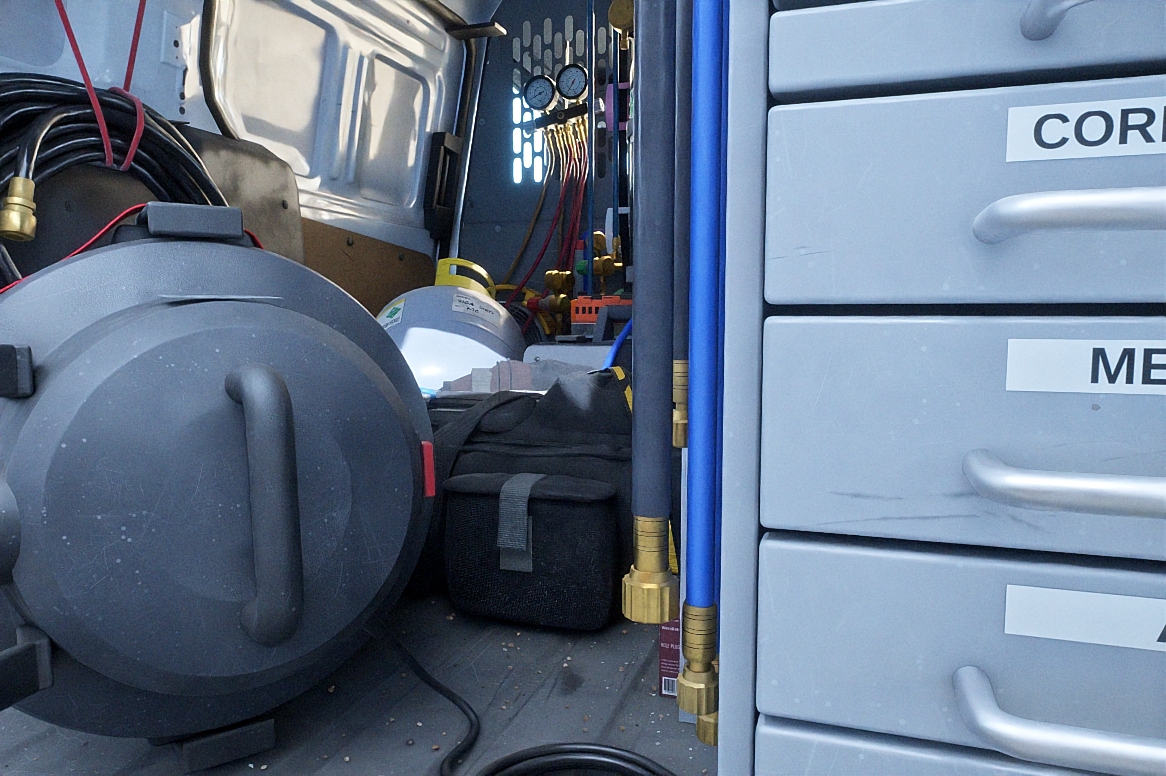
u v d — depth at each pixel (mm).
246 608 474
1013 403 250
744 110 286
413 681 731
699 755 600
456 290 1431
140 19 1132
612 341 1298
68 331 510
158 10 1245
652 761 556
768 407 275
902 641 267
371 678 726
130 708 534
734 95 286
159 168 1113
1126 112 234
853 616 272
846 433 267
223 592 471
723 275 358
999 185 246
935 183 252
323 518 506
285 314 519
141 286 538
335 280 1799
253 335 491
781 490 276
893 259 258
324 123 1727
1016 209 214
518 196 2187
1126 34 232
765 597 281
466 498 820
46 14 1139
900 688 269
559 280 1927
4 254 909
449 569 836
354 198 1871
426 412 672
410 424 571
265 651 491
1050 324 245
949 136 249
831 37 258
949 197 251
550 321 2082
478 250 2239
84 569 436
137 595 448
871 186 258
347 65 1736
